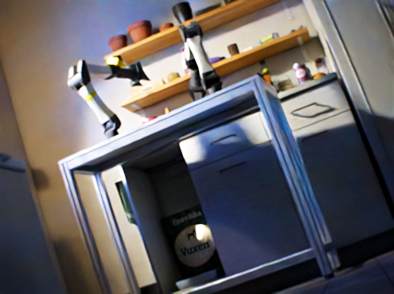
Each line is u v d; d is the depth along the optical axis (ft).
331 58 10.820
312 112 10.129
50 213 12.757
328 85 10.124
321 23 10.006
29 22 13.435
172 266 11.436
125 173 10.900
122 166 10.866
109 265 12.337
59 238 12.645
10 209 7.419
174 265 11.578
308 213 8.329
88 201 12.600
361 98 9.719
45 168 12.905
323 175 9.966
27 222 7.710
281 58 12.081
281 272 10.149
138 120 12.573
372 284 5.383
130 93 12.683
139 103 12.173
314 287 7.665
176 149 11.265
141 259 12.207
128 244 12.303
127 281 10.093
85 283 12.404
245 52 11.520
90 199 12.596
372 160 10.544
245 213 10.170
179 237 11.470
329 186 9.924
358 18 9.881
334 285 6.840
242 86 8.776
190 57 10.427
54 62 13.164
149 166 11.894
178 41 12.494
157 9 12.784
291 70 12.009
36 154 12.991
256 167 10.223
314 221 8.377
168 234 11.589
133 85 11.042
